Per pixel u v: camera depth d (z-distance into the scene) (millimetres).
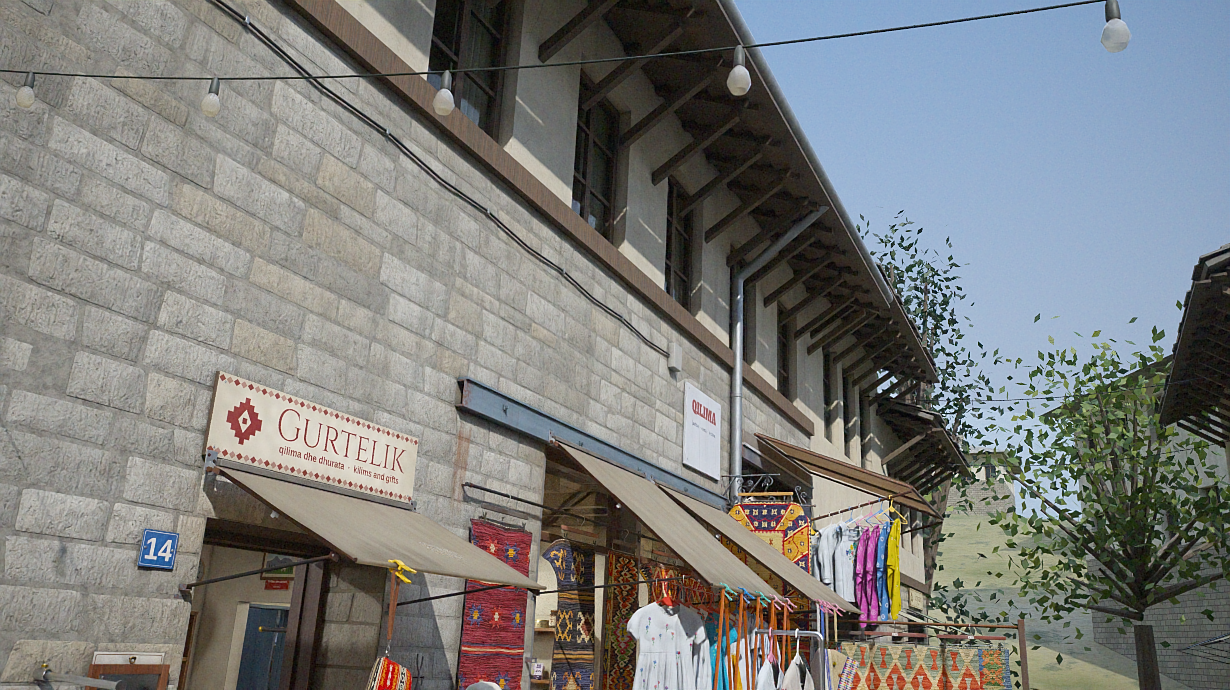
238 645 9220
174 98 3162
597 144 6402
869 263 9524
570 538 5248
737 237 8695
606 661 5508
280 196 3556
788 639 5571
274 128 3563
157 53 3116
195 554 3078
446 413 4384
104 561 2788
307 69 3750
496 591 4543
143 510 2919
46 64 2760
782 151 7233
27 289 2652
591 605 5366
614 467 5676
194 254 3178
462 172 4681
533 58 5457
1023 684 6259
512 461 4863
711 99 6900
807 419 10238
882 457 14339
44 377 2675
